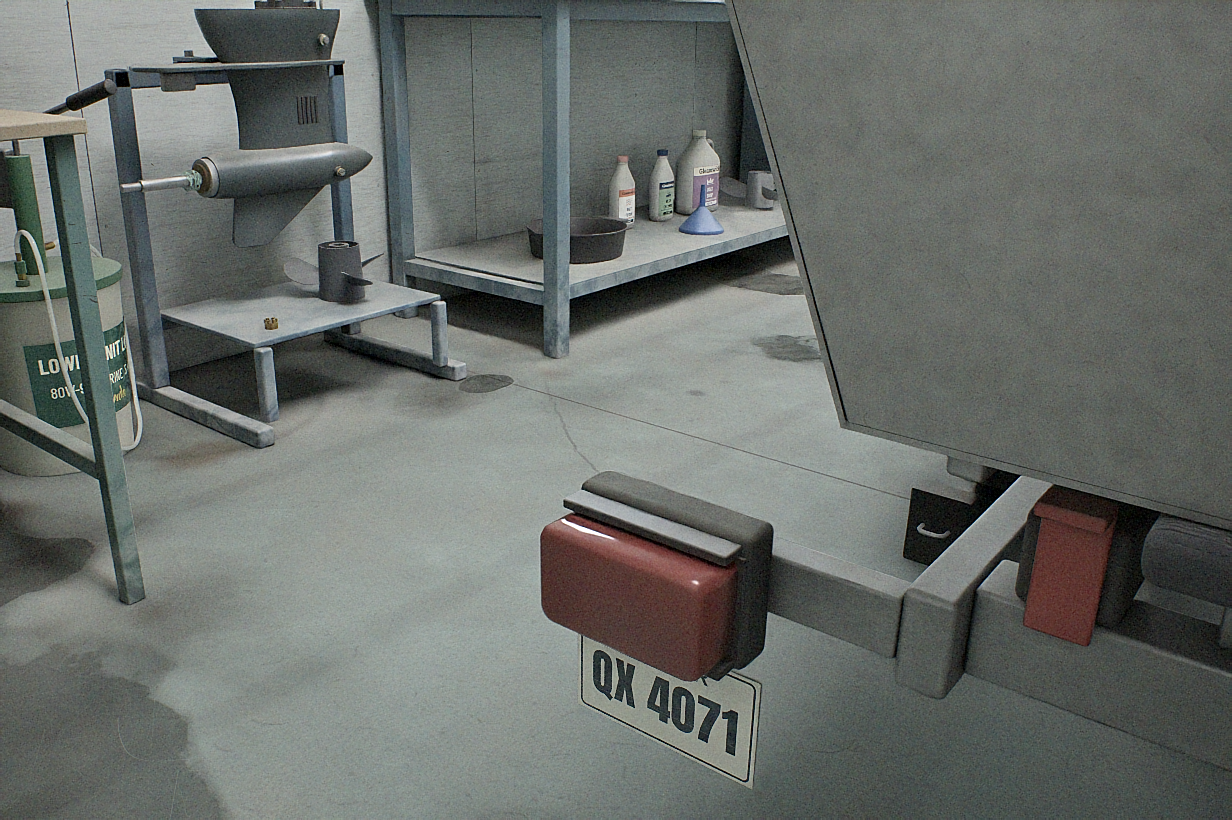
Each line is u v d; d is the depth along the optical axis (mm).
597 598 857
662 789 1223
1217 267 514
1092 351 563
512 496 1966
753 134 4264
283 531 1817
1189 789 1225
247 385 2524
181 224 2539
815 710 1368
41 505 1893
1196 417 539
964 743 1307
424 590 1640
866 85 601
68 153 1355
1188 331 530
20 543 1755
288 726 1319
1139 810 1192
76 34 2235
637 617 834
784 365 2732
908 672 738
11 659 1438
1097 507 634
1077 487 588
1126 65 515
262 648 1481
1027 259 572
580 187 3705
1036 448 597
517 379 2595
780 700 1388
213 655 1461
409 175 2973
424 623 1551
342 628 1534
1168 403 546
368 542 1786
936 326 615
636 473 2074
